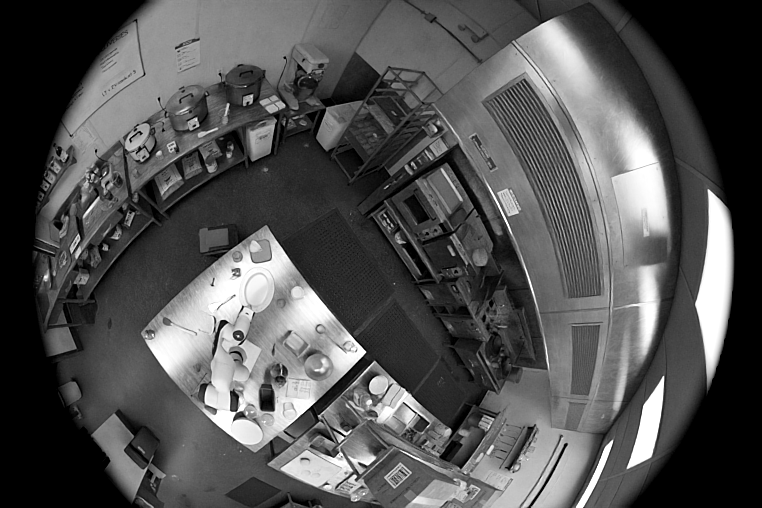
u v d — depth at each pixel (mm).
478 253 2053
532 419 2336
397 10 1109
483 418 2770
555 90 438
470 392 3563
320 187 2612
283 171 2359
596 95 298
